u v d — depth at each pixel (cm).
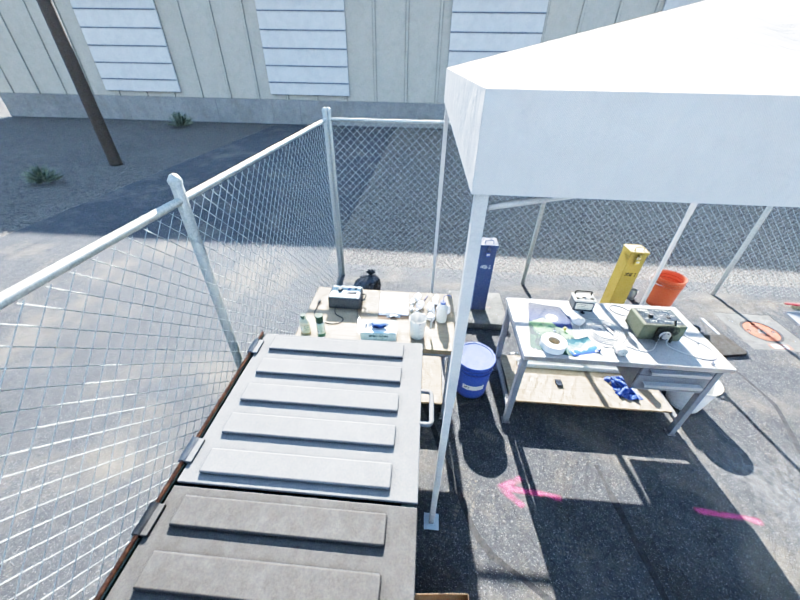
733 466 237.8
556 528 204.6
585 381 277.4
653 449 247.4
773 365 318.7
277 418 148.9
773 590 181.9
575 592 180.0
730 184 83.1
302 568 105.3
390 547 111.7
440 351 222.0
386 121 334.9
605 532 203.2
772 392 292.3
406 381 169.4
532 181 86.4
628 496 220.3
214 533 114.2
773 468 237.1
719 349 331.3
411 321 221.8
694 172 82.2
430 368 286.6
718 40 111.2
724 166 81.0
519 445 248.5
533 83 77.8
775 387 296.9
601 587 181.9
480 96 83.1
